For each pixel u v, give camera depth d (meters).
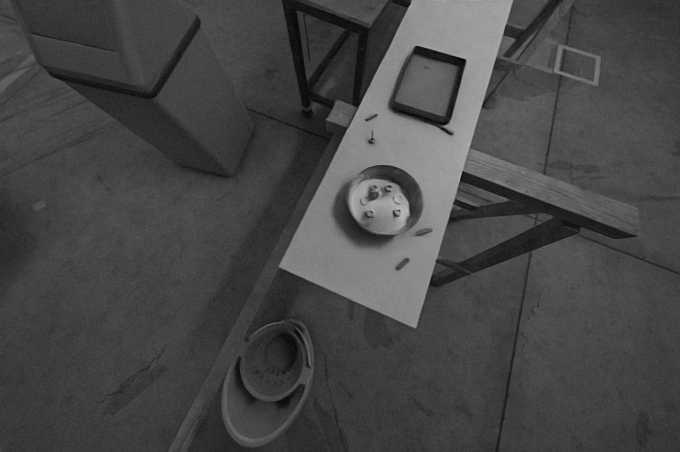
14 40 1.561
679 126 1.478
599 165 1.375
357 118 0.548
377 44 1.633
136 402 0.968
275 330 0.830
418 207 0.451
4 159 1.292
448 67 0.600
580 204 0.516
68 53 0.653
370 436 0.953
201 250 1.166
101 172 1.282
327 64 1.313
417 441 0.952
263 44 1.606
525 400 1.005
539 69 1.595
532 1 1.816
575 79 1.578
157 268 1.134
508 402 1.001
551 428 0.976
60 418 0.946
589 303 1.134
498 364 1.044
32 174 1.269
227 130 1.128
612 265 1.194
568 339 1.083
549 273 1.174
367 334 1.068
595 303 1.135
